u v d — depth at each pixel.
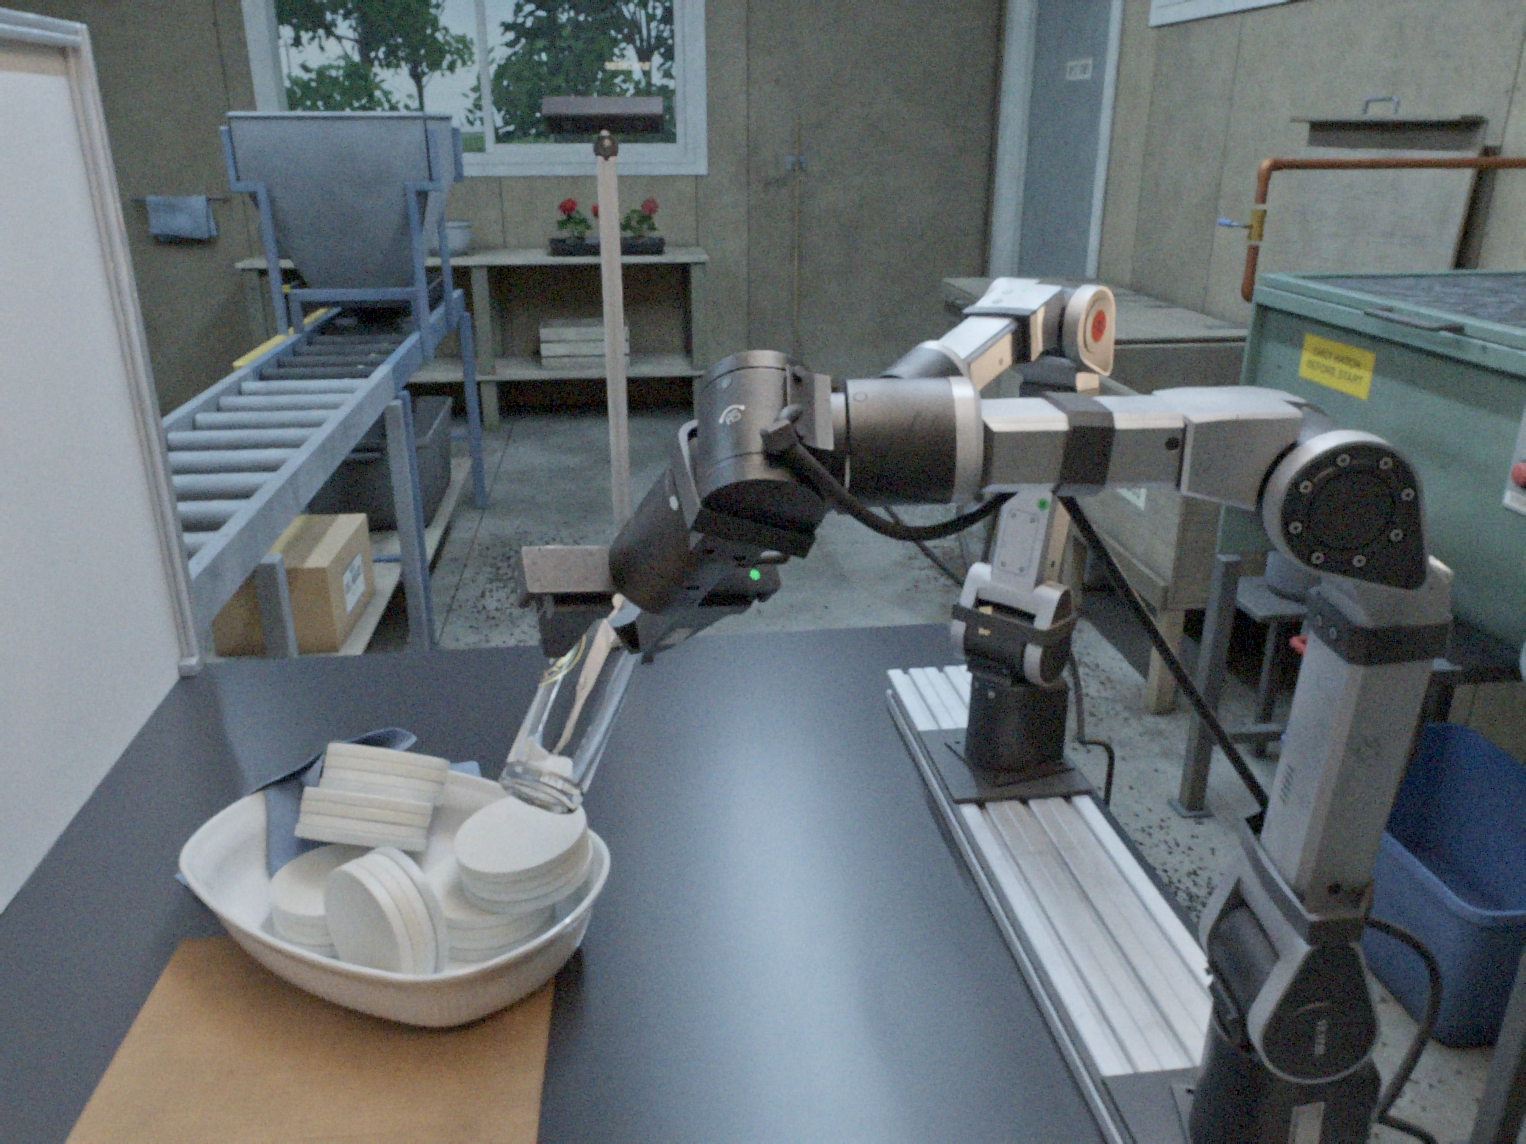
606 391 6.143
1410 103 2.787
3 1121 0.762
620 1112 0.768
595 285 5.944
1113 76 4.398
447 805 1.037
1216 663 2.367
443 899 0.892
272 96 5.460
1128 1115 0.707
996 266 5.894
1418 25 2.748
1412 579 0.508
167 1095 0.777
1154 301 3.940
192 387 5.898
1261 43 3.416
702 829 1.077
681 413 5.971
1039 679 1.022
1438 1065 1.827
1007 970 0.897
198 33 5.344
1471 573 1.666
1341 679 0.556
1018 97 5.612
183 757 1.201
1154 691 2.892
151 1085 0.785
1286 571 2.436
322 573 2.473
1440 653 0.540
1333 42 3.075
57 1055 0.816
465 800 1.030
